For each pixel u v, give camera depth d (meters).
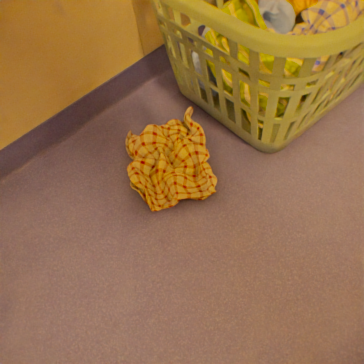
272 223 0.445
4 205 0.523
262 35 0.300
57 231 0.482
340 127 0.522
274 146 0.484
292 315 0.377
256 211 0.458
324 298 0.383
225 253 0.429
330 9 0.483
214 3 0.649
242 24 0.314
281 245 0.426
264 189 0.476
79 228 0.480
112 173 0.531
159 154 0.491
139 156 0.497
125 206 0.491
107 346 0.384
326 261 0.406
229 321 0.382
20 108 0.495
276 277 0.403
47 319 0.411
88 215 0.491
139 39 0.573
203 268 0.422
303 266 0.407
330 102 0.486
